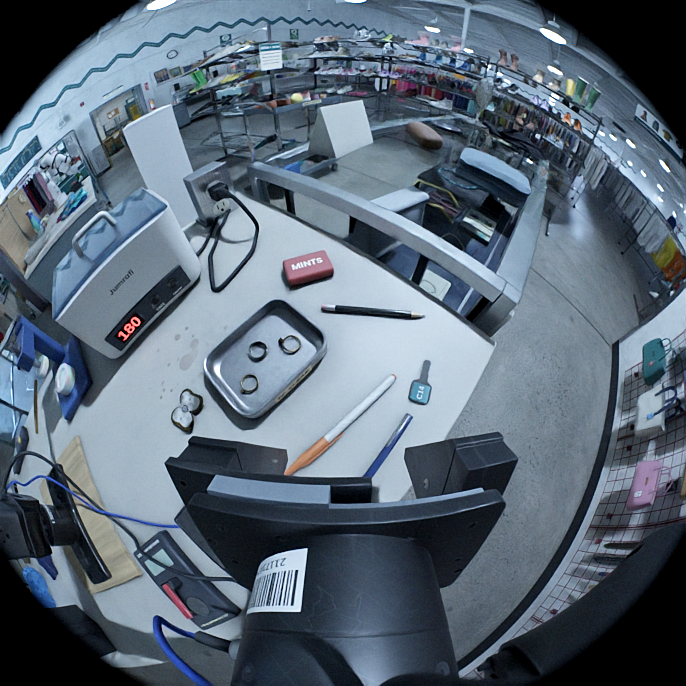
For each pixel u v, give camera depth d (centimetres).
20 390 98.9
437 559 6.1
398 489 20.7
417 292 30.7
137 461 20.4
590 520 61.7
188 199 113.4
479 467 7.5
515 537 79.6
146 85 236.0
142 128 60.0
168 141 76.6
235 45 80.6
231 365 25.8
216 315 28.9
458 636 51.1
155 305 26.2
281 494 6.6
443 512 5.5
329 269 30.2
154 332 27.8
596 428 101.3
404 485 20.9
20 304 106.5
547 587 49.5
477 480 7.7
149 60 163.7
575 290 154.4
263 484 7.0
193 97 353.5
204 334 27.7
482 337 28.0
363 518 5.7
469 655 37.4
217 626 11.8
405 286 31.0
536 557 70.2
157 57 172.6
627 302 157.8
